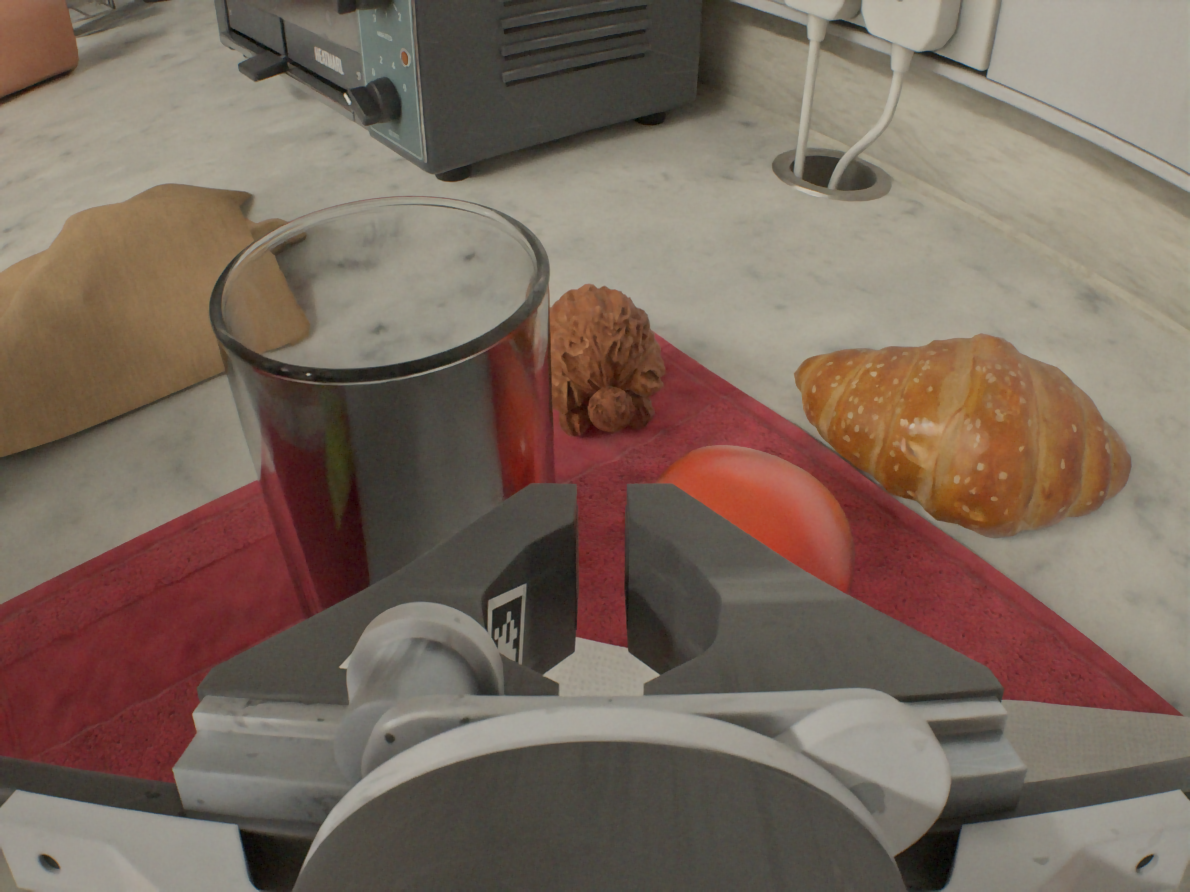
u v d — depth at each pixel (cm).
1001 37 38.7
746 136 56.9
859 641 10.5
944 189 50.4
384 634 8.6
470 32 44.1
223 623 26.5
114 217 38.4
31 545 29.1
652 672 25.1
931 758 6.7
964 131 47.3
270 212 48.2
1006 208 47.3
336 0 41.8
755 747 6.4
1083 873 7.6
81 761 22.4
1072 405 28.6
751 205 49.0
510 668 10.1
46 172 55.2
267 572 28.1
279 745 8.8
